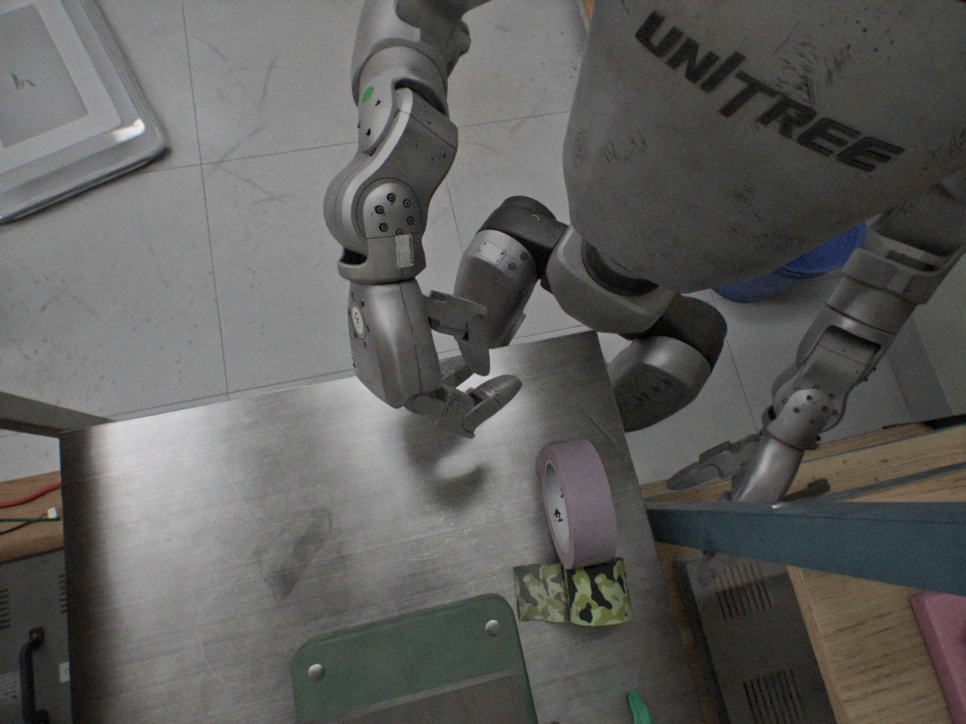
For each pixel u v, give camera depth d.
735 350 1.382
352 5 1.554
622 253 0.467
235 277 1.339
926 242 0.429
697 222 0.370
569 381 0.587
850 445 1.238
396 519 0.541
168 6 1.511
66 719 0.836
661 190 0.361
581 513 0.449
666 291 0.571
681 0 0.260
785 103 0.265
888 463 0.818
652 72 0.292
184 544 0.522
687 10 0.261
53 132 1.316
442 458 0.558
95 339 1.280
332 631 0.513
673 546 0.768
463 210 1.424
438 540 0.539
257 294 1.332
